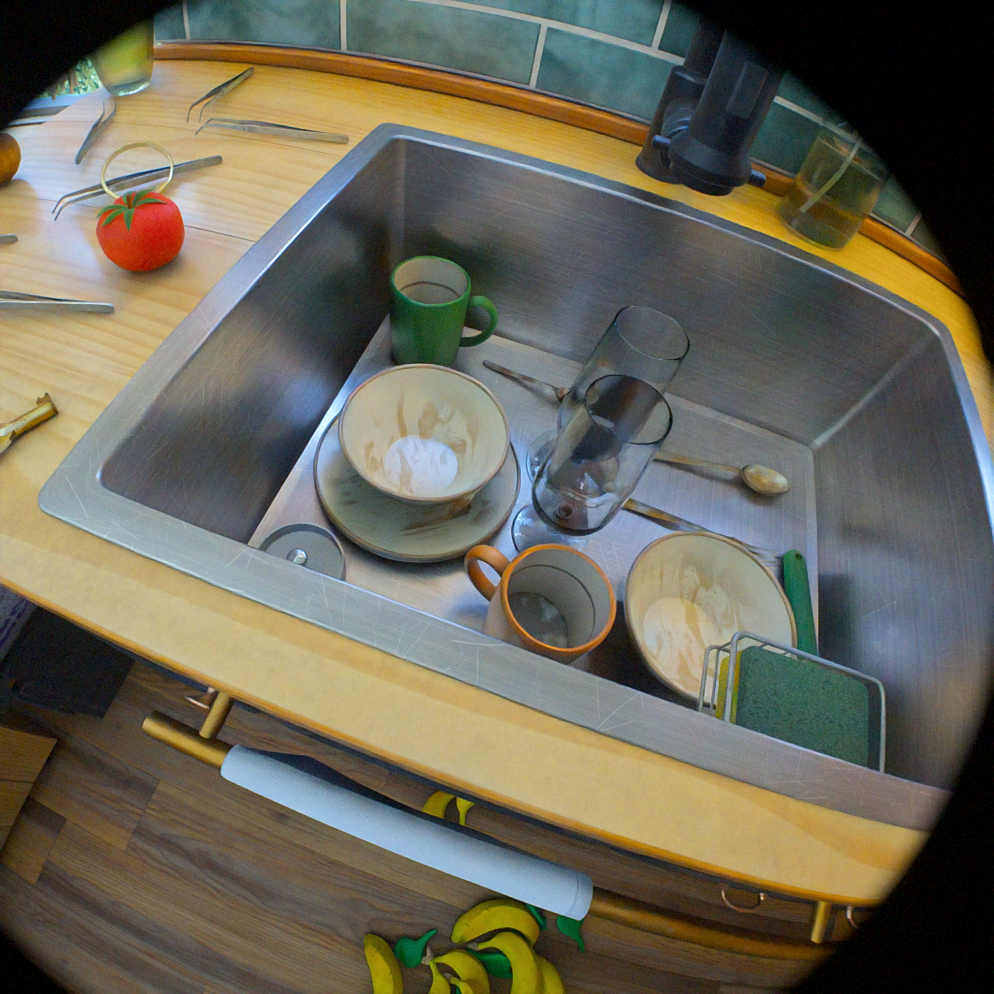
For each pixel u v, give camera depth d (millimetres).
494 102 495
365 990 834
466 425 488
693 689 400
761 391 536
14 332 299
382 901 909
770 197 466
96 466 255
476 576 421
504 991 848
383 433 486
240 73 492
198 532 242
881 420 457
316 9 467
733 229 418
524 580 426
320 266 408
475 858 283
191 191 382
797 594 459
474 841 293
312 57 505
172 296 321
